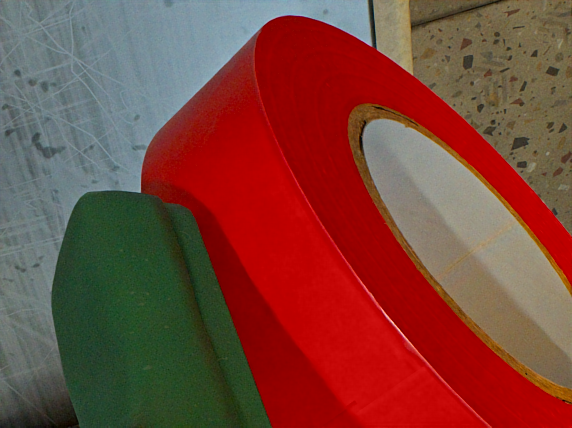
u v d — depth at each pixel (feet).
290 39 0.463
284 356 0.383
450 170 0.511
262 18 0.840
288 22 0.474
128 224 0.369
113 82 0.863
